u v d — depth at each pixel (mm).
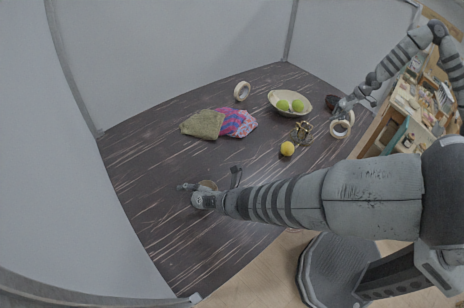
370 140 1640
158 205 649
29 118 160
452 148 80
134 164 754
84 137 556
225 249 568
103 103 783
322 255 1003
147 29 703
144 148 812
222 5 847
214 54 1052
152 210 634
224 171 759
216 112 877
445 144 90
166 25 748
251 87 1169
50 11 340
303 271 1005
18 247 64
